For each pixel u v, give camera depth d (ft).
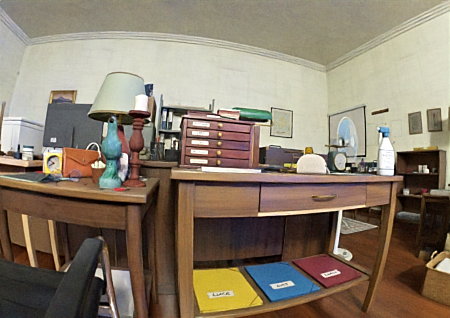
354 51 11.901
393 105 9.502
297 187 2.198
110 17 9.384
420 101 7.750
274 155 5.110
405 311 2.218
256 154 2.755
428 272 2.489
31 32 8.336
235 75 13.326
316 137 14.835
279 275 3.060
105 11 8.744
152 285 2.978
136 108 2.010
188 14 10.007
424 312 1.957
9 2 4.748
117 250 3.161
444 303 1.867
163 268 3.367
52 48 9.872
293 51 13.533
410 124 8.414
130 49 11.514
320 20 9.646
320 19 9.559
